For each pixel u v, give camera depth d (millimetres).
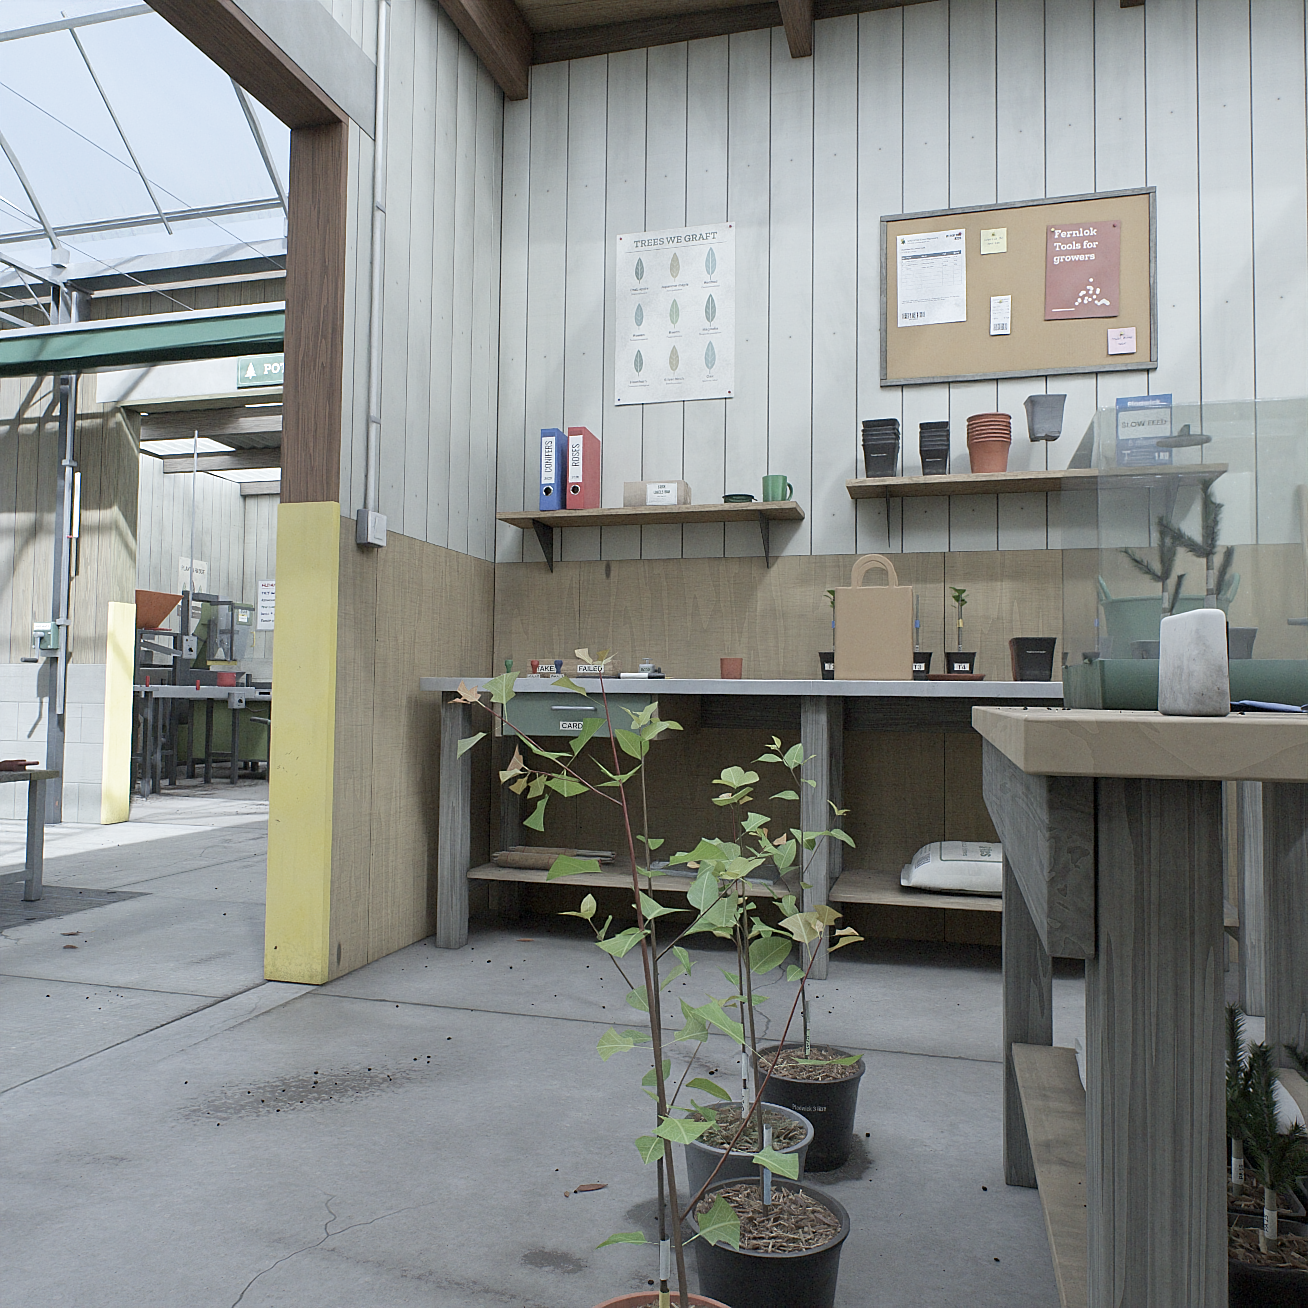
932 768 3305
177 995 2592
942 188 3380
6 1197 1550
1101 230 3228
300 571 2761
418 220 3201
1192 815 635
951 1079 2082
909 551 3355
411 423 3158
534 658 3684
